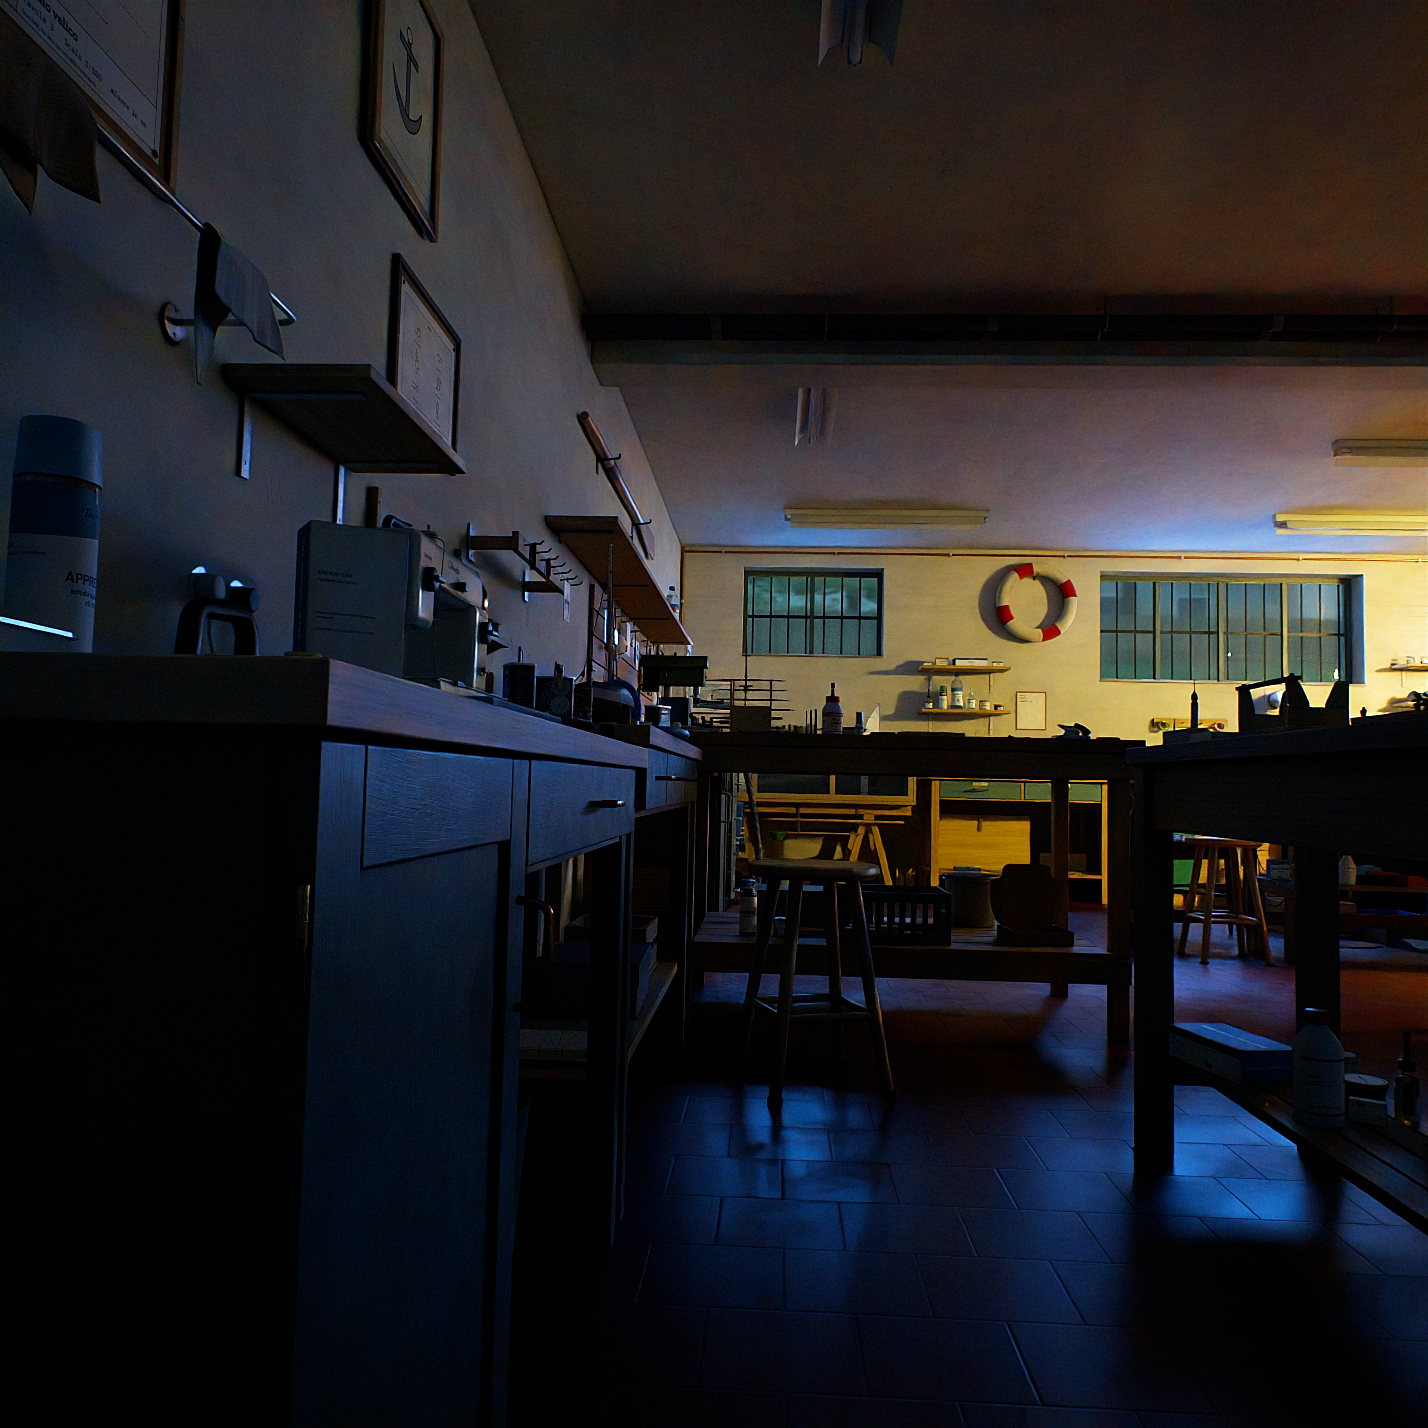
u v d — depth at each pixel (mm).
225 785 518
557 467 3464
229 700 500
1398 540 7202
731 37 2499
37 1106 513
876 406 4898
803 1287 1552
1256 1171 2075
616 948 1682
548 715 1119
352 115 1777
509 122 2782
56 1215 509
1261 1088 1910
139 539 1209
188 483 1307
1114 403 4791
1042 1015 3473
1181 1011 3589
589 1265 1606
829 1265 1625
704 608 7837
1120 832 3177
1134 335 3821
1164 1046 2168
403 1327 677
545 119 2826
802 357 3988
